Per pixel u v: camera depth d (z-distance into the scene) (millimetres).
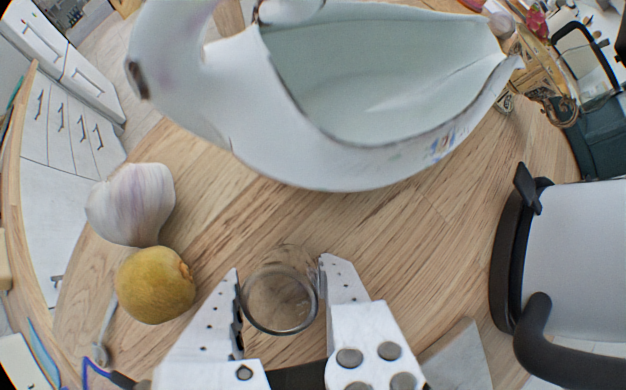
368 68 129
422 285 130
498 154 158
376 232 132
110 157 660
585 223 63
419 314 126
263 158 53
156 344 97
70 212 286
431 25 93
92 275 95
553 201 102
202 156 127
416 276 130
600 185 60
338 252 127
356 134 123
